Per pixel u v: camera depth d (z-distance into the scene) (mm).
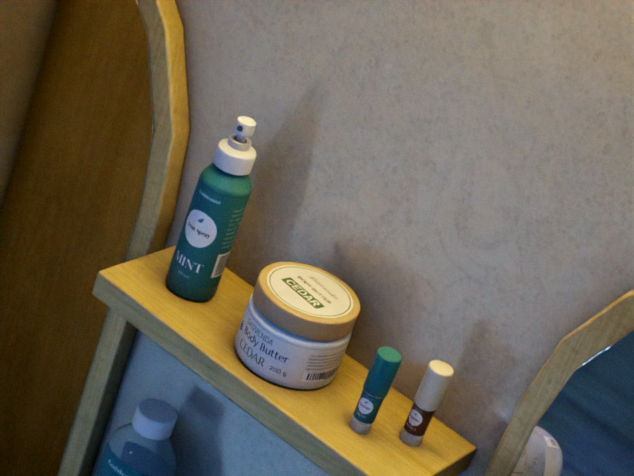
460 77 1215
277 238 1346
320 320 1235
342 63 1273
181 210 1399
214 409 1425
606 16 1136
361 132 1276
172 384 1447
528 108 1188
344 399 1273
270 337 1245
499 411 1257
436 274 1264
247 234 1363
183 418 1449
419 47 1230
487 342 1250
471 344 1259
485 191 1223
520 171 1203
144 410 1388
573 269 1194
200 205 1285
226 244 1301
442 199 1247
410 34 1232
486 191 1223
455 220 1244
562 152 1179
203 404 1431
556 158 1183
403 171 1262
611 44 1139
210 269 1307
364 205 1289
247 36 1320
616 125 1150
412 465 1227
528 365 1233
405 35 1235
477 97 1210
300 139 1311
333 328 1241
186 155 1383
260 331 1249
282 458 1392
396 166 1264
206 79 1353
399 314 1292
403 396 1302
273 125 1324
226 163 1269
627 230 1162
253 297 1261
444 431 1279
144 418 1381
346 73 1273
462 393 1273
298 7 1285
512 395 1247
